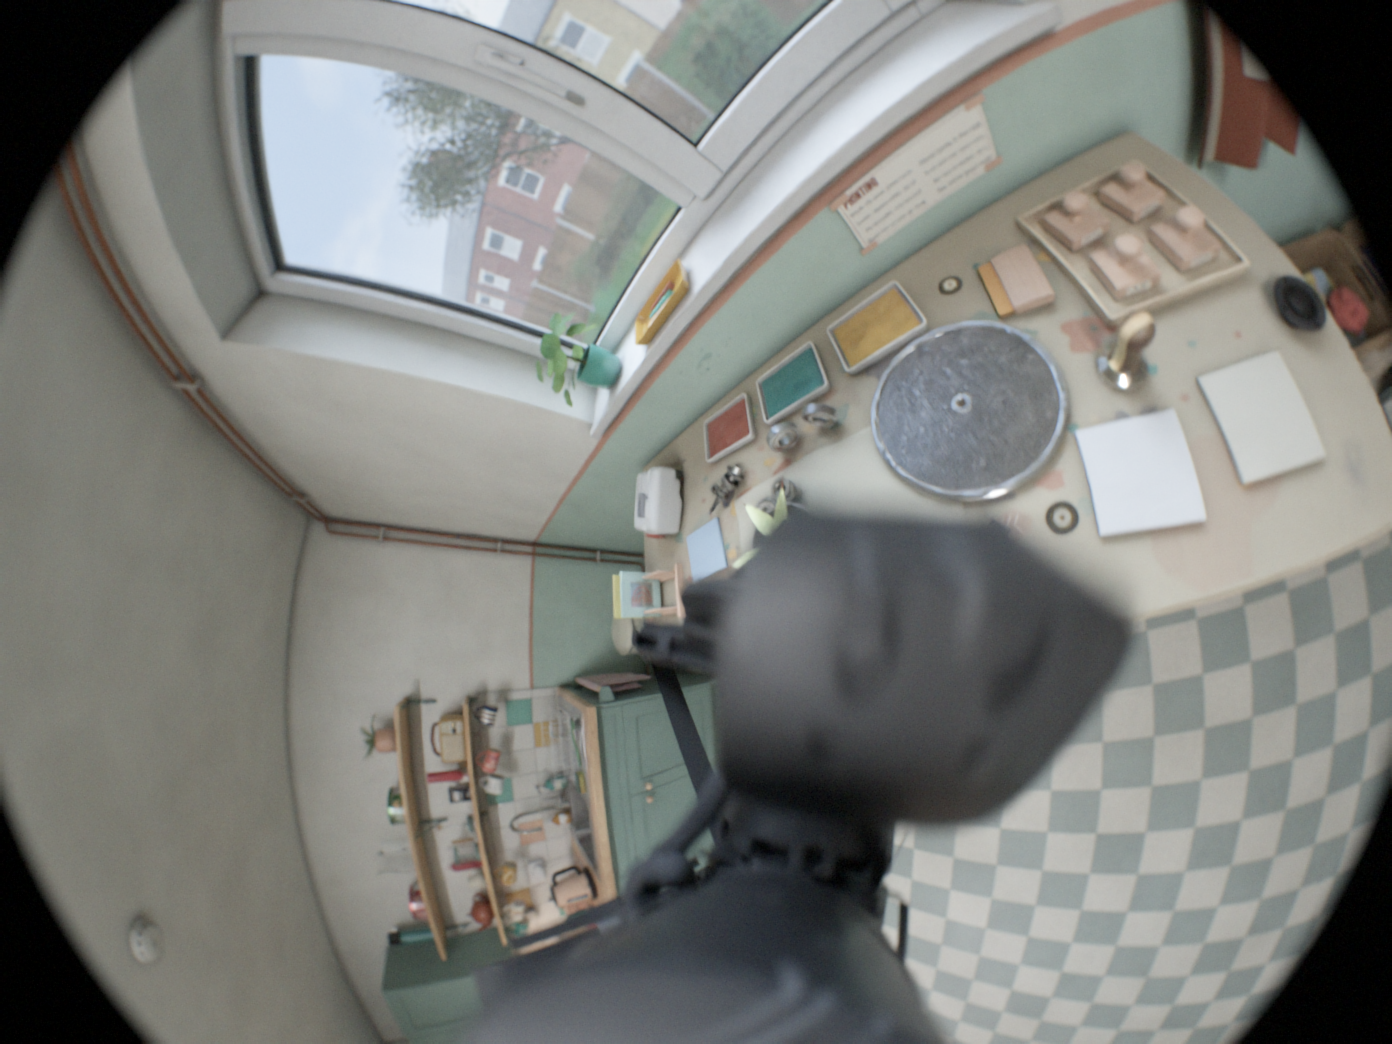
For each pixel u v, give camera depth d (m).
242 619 0.520
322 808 0.661
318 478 0.740
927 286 0.331
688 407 0.764
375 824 0.796
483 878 0.920
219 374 0.242
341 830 0.676
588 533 1.706
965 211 0.253
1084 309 0.166
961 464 0.304
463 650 1.377
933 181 0.226
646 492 0.773
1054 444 0.214
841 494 0.450
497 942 0.789
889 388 0.385
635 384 0.630
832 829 0.055
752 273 0.419
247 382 0.306
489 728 1.330
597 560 2.011
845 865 0.055
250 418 0.389
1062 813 0.429
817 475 0.489
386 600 1.183
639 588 0.785
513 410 0.687
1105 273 0.124
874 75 0.143
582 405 0.780
